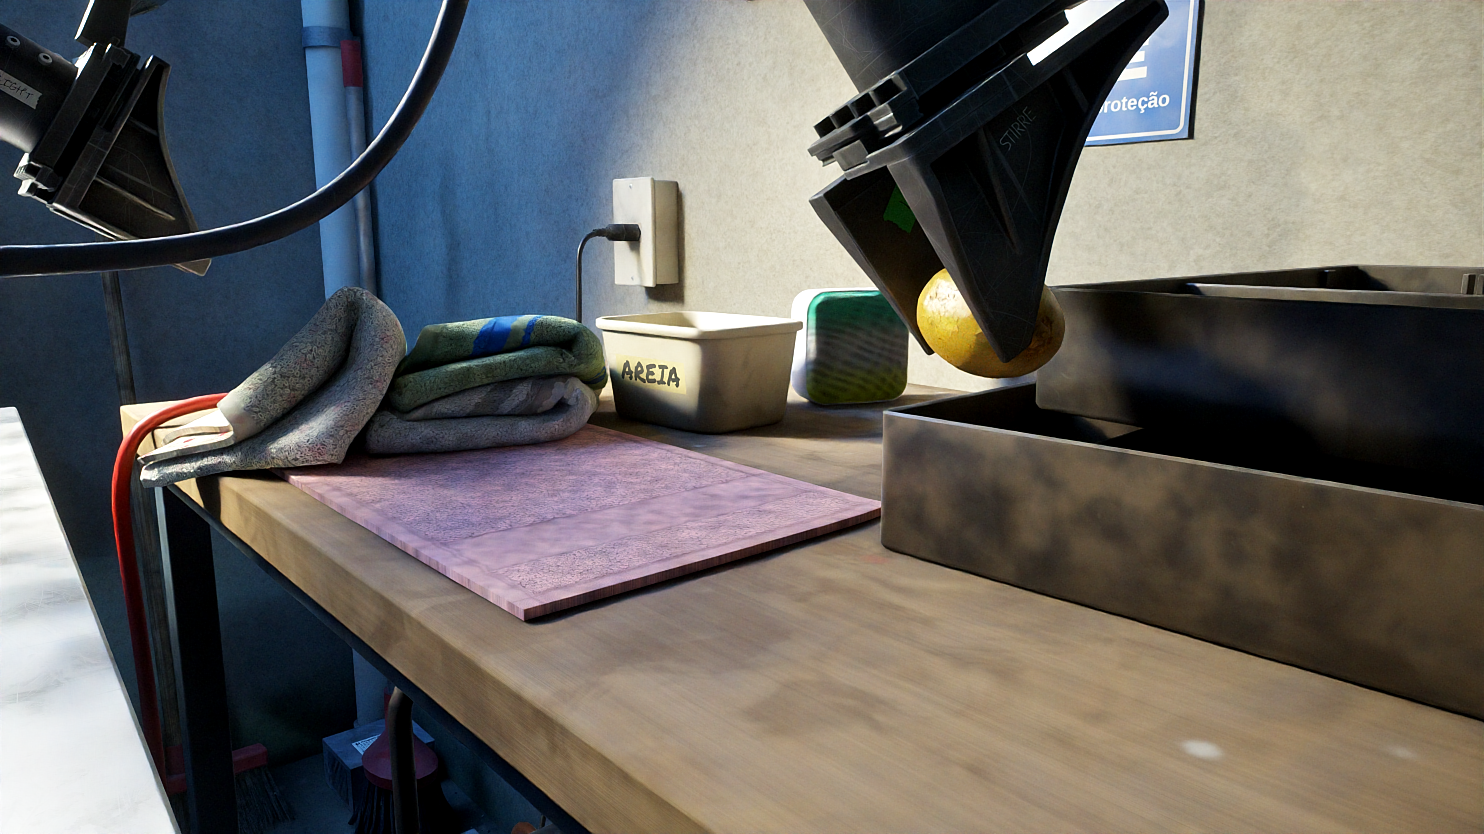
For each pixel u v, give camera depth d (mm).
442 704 331
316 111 1670
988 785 234
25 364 1518
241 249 264
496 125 1381
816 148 362
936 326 360
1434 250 565
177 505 754
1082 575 342
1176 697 278
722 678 290
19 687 313
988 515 367
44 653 338
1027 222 332
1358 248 594
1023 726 261
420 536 411
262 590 1787
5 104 535
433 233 1582
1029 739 255
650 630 325
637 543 400
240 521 512
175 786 1559
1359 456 317
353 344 575
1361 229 591
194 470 541
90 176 548
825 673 293
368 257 1461
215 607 781
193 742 785
